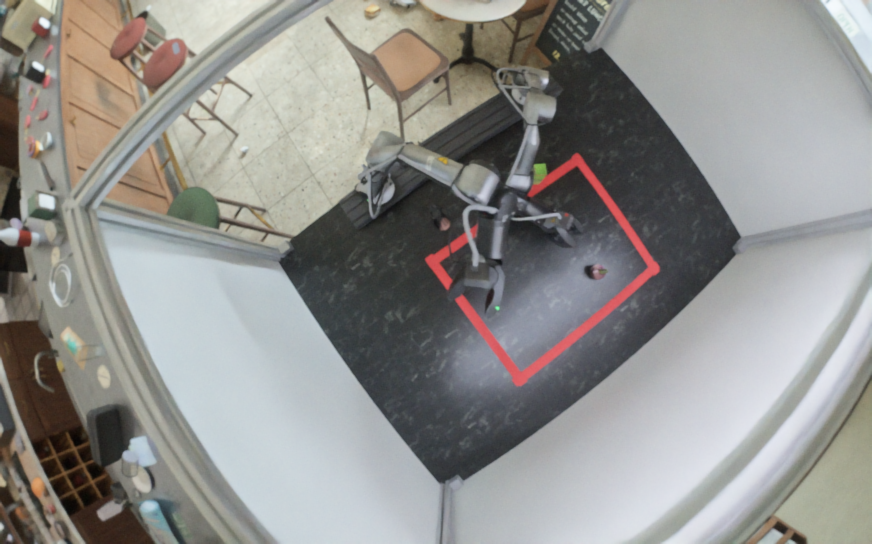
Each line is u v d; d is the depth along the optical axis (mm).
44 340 1650
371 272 1168
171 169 2109
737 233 1179
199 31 2186
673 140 1199
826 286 607
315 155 2109
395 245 1173
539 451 1009
